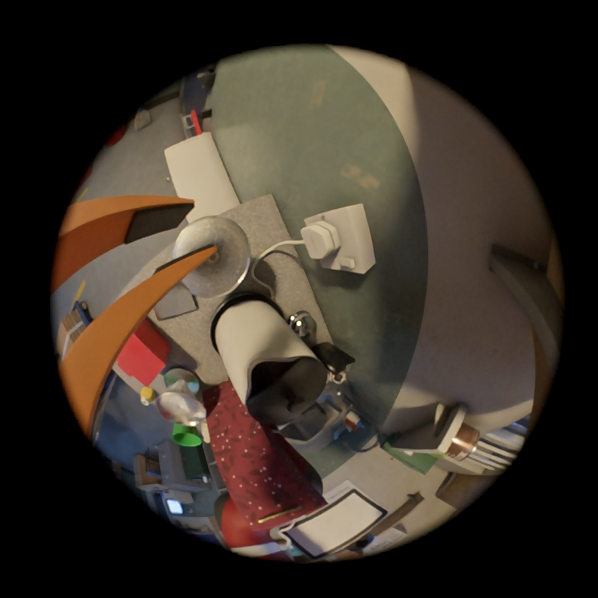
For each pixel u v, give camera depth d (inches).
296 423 34.36
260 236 11.48
